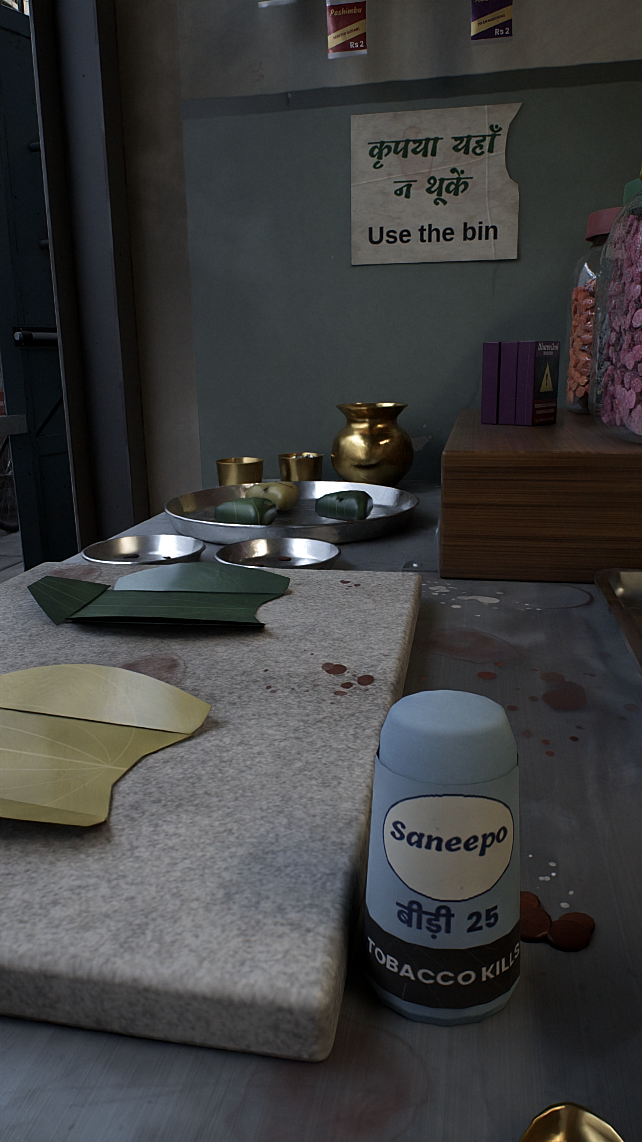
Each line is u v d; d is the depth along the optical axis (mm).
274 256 988
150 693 299
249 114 950
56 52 967
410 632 397
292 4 909
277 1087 166
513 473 521
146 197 1000
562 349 949
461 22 880
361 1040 177
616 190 893
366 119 924
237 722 292
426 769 167
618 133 878
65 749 271
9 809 225
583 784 283
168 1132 156
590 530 520
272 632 389
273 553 616
